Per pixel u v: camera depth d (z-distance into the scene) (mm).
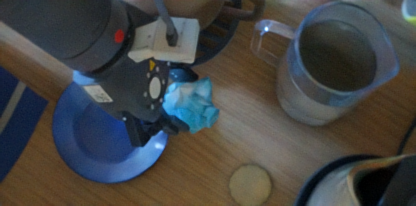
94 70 540
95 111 772
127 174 740
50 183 753
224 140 770
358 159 747
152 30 529
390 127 778
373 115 781
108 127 767
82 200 748
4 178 752
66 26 471
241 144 769
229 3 817
